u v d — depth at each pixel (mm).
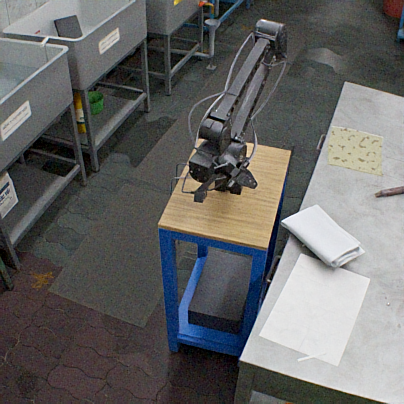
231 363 1997
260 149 1745
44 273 2312
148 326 2122
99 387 1900
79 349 2025
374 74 3746
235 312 1888
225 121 1302
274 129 3157
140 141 3049
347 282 1312
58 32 2720
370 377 1103
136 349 2037
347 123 1847
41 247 2429
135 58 3824
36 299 2202
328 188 1581
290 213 2623
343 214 1498
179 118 3225
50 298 2209
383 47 4129
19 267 2320
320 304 1262
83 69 2367
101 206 2644
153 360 2001
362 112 1906
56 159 2693
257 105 3344
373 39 4239
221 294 1948
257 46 1415
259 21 1434
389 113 1911
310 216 1437
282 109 3325
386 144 1760
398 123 1862
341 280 1317
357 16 4627
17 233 2271
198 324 1948
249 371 1179
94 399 1859
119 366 1975
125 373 1952
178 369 1973
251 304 1635
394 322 1215
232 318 1868
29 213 2367
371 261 1365
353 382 1096
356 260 1368
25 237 2474
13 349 2003
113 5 2828
